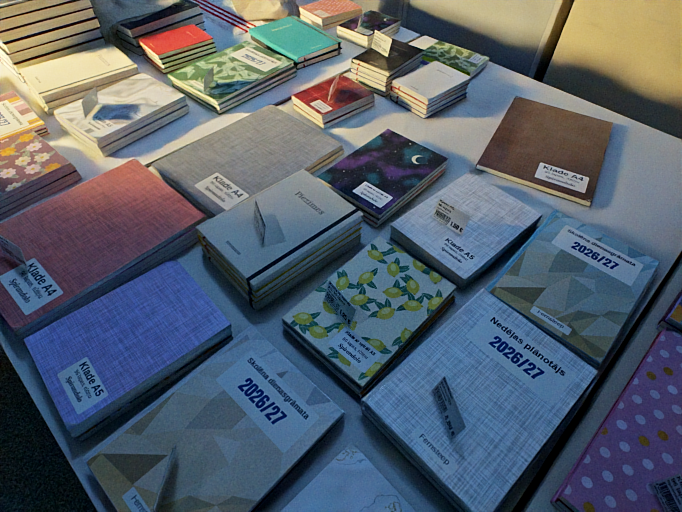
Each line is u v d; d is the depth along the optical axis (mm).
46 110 934
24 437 1075
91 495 481
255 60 1058
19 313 581
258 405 522
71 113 883
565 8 1728
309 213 684
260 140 875
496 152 881
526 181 827
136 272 661
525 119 961
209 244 655
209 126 933
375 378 566
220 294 657
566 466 507
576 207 797
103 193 735
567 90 1806
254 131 894
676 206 805
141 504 452
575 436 529
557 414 505
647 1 1474
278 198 705
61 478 1018
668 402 528
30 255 646
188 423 506
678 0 1418
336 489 453
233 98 967
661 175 862
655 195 823
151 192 740
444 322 634
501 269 700
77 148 875
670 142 935
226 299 651
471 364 543
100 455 482
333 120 944
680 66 1504
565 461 511
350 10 1272
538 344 564
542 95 1049
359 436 527
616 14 1554
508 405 511
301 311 605
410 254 716
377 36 1029
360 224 706
